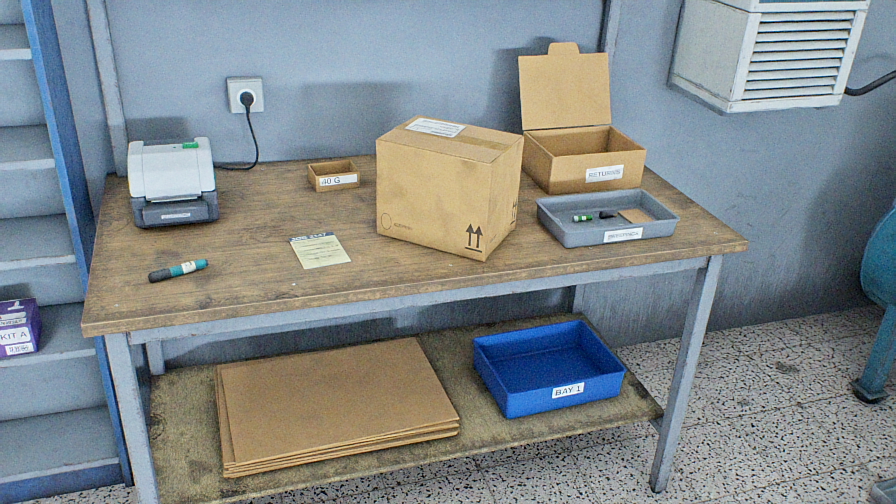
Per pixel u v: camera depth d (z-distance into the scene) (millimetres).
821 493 2345
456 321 2671
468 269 1690
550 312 2783
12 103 1897
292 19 2025
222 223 1831
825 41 2195
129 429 1632
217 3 1950
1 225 1985
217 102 2067
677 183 2680
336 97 2161
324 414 2105
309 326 2495
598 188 2091
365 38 2107
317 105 2155
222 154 2139
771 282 3064
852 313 3262
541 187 2089
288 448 1985
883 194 3021
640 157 2085
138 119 2026
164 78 1997
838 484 2381
